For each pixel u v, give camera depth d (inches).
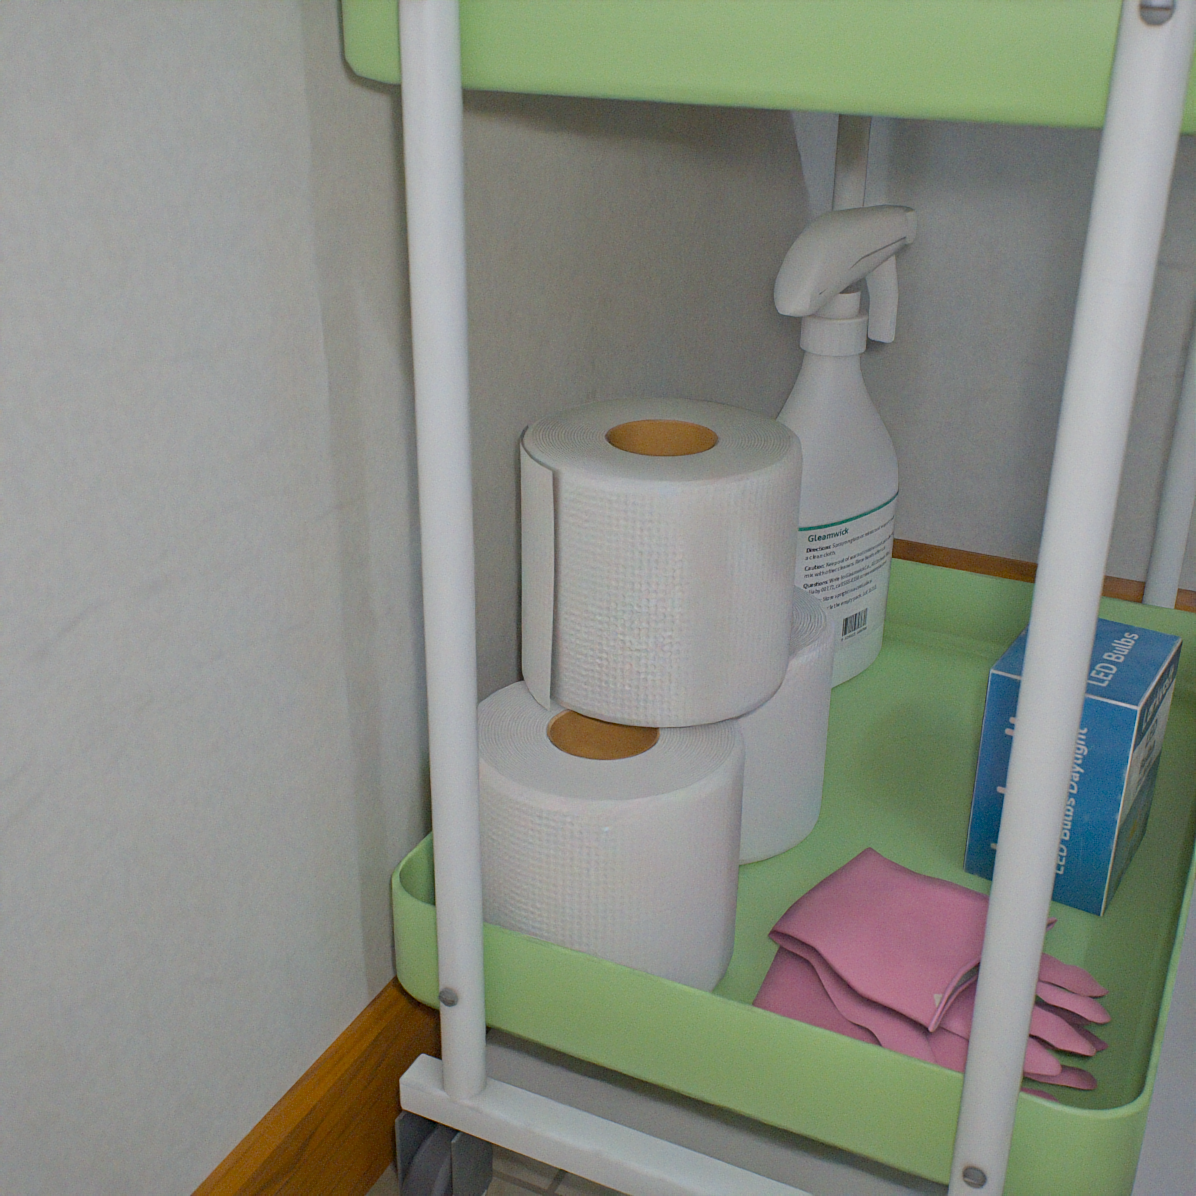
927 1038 21.10
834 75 15.02
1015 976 17.29
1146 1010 22.84
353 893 23.45
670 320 30.71
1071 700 15.80
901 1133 19.73
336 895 23.00
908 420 41.46
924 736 30.33
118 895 18.30
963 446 41.06
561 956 21.21
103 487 16.71
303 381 19.70
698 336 32.31
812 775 26.31
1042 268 38.41
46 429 15.78
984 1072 17.97
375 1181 25.00
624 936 21.58
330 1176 23.56
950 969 21.91
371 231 20.45
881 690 32.09
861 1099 19.81
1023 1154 19.00
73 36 15.11
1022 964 17.21
